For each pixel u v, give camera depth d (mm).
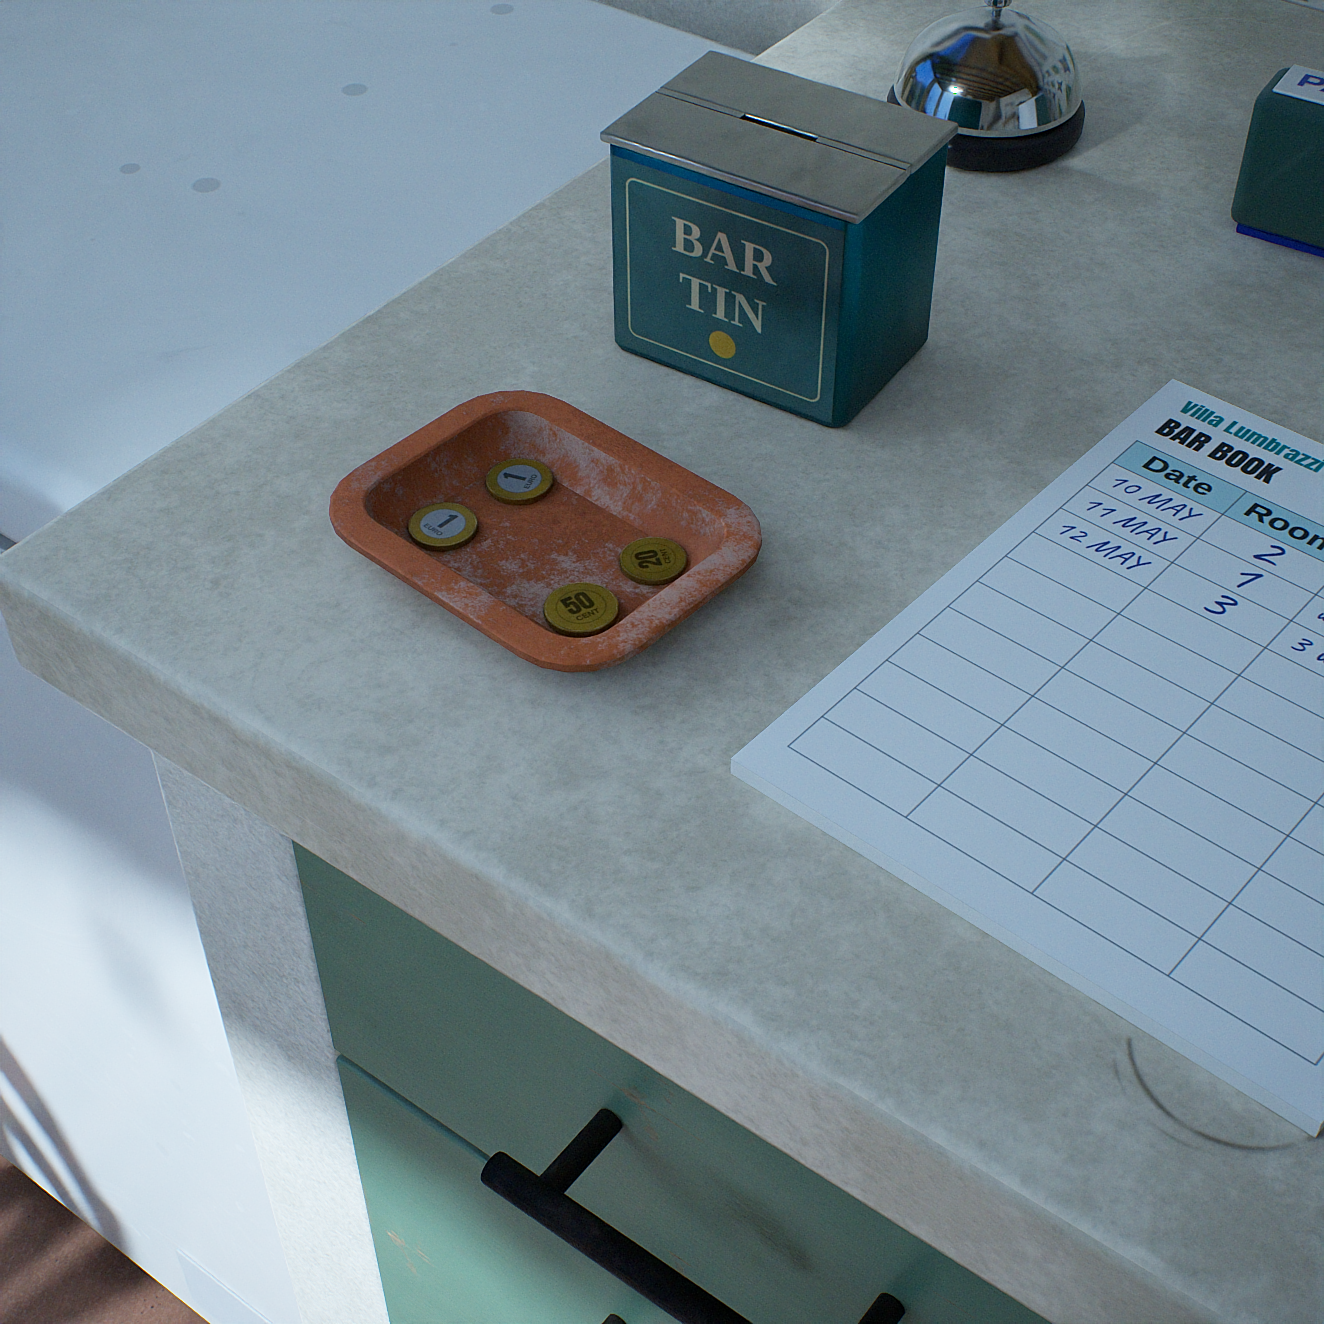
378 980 713
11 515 834
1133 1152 493
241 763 621
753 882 557
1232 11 939
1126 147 849
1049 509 664
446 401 721
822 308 674
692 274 698
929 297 726
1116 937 533
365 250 924
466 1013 683
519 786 584
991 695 600
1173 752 583
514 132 1002
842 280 662
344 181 969
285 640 630
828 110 691
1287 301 763
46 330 878
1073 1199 484
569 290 773
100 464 809
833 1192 594
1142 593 633
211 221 943
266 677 618
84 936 1095
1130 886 546
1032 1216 487
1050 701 598
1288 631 620
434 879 584
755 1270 657
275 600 644
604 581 643
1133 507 664
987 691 602
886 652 614
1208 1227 478
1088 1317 497
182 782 734
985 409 715
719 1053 537
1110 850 556
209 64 1057
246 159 985
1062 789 572
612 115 1014
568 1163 641
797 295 676
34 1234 1504
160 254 923
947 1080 509
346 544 664
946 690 602
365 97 1029
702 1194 649
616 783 584
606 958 546
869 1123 509
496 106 1021
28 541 666
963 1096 505
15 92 1036
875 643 617
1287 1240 475
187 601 644
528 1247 769
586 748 595
